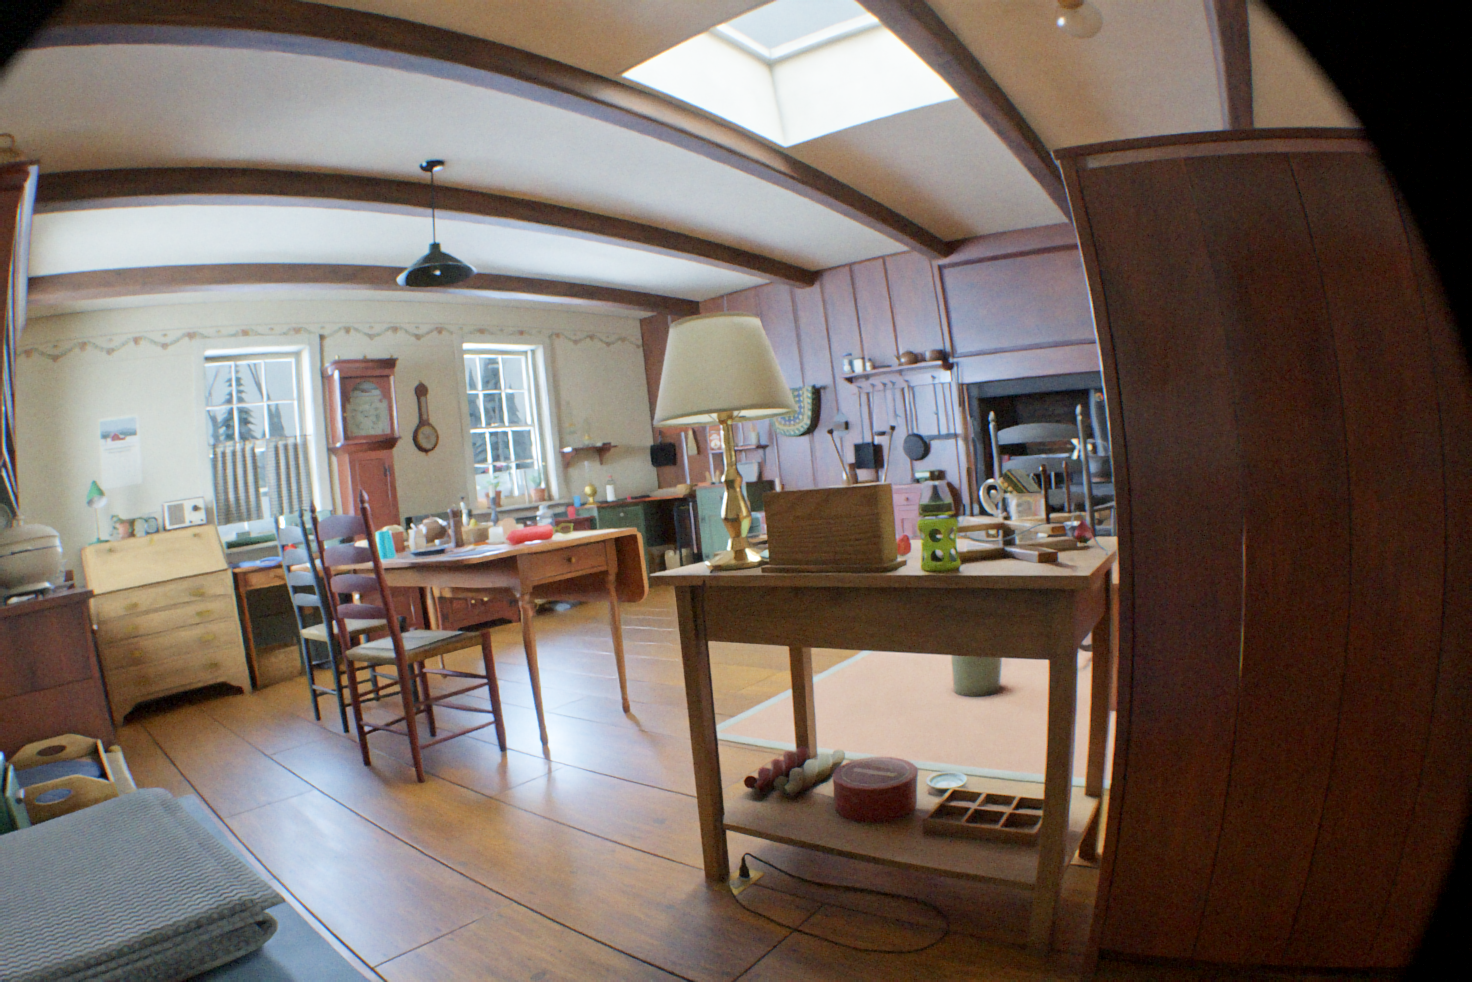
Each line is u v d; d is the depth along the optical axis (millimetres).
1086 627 1215
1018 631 1148
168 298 3942
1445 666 583
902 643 1300
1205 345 804
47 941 394
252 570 4256
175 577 3825
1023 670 2969
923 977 1195
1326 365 674
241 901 503
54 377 3485
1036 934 1165
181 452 4248
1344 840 715
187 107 1960
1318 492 721
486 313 6072
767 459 6727
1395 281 553
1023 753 2122
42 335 3372
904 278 5504
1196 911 904
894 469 5918
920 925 1371
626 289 6197
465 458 5963
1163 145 757
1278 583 785
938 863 1318
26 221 1425
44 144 1704
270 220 3298
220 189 2565
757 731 2716
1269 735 813
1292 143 617
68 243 2608
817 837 1516
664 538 7726
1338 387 668
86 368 3659
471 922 1580
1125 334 885
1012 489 1435
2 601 1823
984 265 5022
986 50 2284
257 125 2299
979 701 2678
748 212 4466
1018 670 2982
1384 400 615
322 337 4987
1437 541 581
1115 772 996
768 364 1468
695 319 1459
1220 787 874
